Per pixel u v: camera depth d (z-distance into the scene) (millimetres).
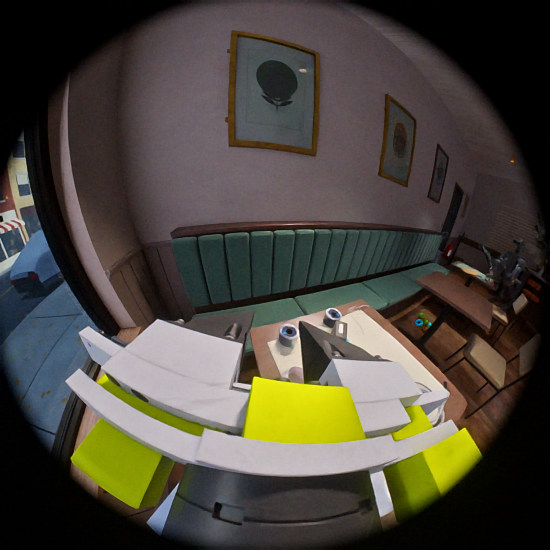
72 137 217
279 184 930
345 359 59
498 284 1680
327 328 558
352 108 738
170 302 1120
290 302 1126
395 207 1354
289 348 482
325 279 1247
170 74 395
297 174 926
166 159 655
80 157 290
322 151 881
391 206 1328
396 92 671
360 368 52
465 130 899
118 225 612
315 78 571
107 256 527
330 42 412
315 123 744
